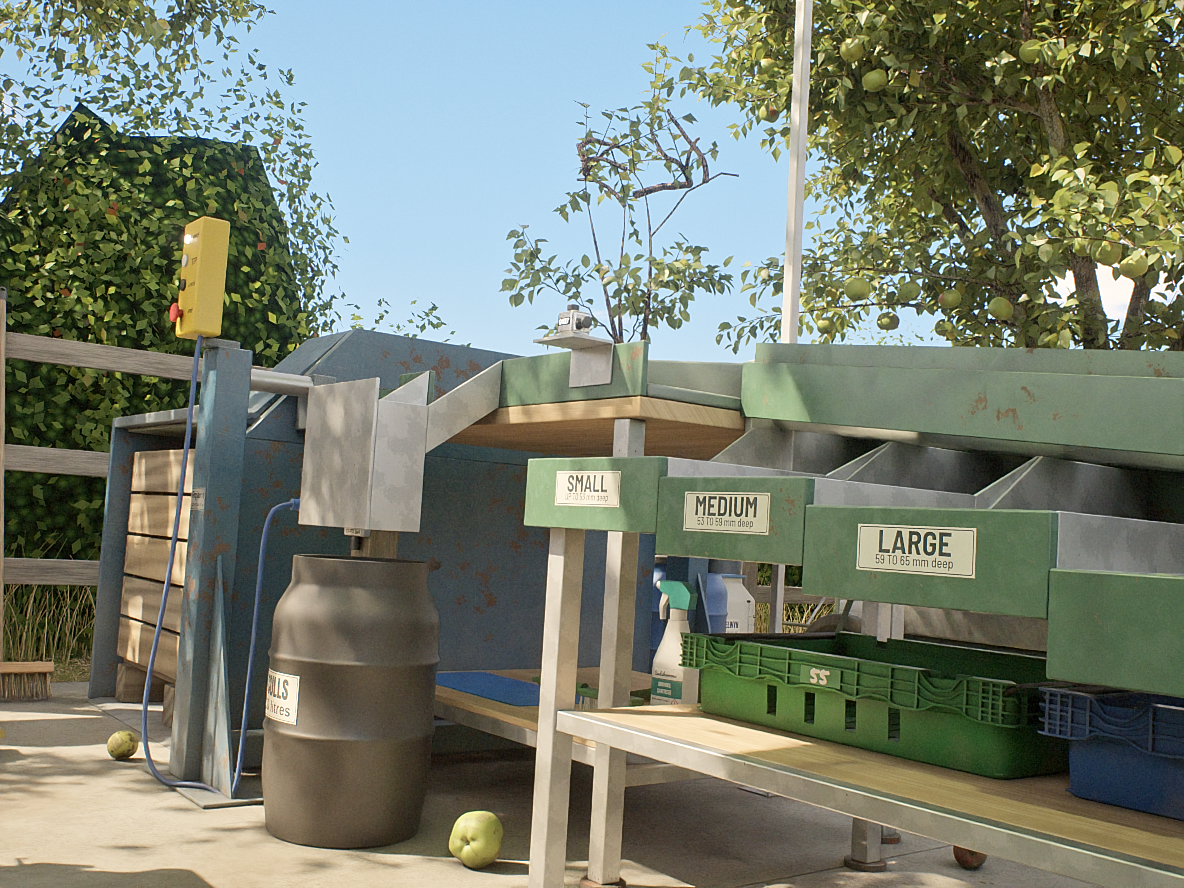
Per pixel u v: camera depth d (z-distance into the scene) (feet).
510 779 9.194
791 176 9.682
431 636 7.349
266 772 7.154
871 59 14.597
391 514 7.139
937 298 16.385
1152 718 4.104
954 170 16.700
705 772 4.931
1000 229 16.049
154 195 16.195
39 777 8.237
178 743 8.407
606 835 6.456
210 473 8.450
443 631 10.006
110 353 13.369
